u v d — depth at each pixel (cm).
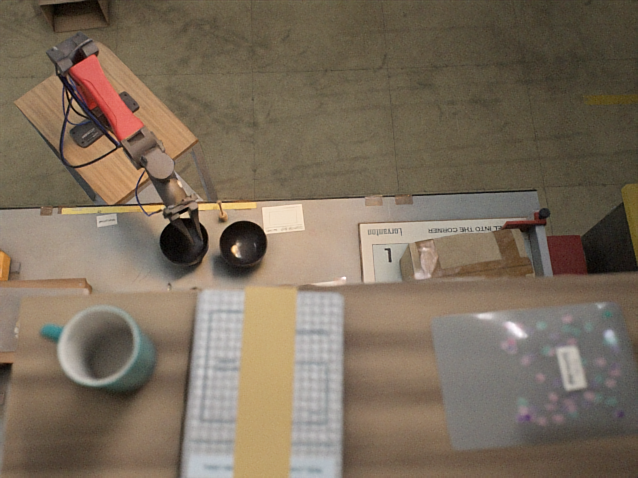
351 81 279.9
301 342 70.9
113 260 160.9
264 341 70.8
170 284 143.8
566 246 197.9
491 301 75.9
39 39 284.7
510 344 72.5
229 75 280.1
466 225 164.0
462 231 163.4
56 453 69.6
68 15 288.6
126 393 71.8
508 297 76.1
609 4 294.6
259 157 267.0
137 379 68.2
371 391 72.2
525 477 69.4
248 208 166.1
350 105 275.9
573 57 285.0
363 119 273.7
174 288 158.7
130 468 69.2
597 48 286.7
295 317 71.7
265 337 70.9
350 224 165.0
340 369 70.6
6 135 268.7
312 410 68.5
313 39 286.8
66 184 261.7
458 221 164.3
